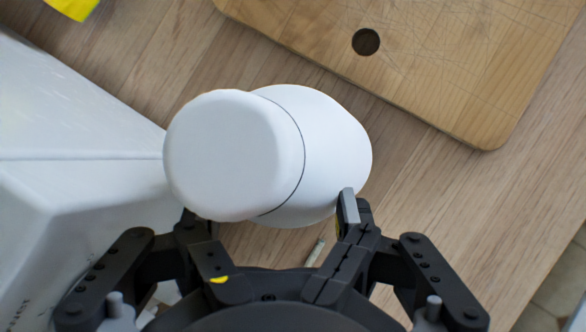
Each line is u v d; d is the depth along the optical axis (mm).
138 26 471
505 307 435
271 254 457
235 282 196
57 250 230
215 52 462
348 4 429
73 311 190
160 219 324
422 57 422
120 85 473
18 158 236
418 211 442
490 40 416
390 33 425
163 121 468
